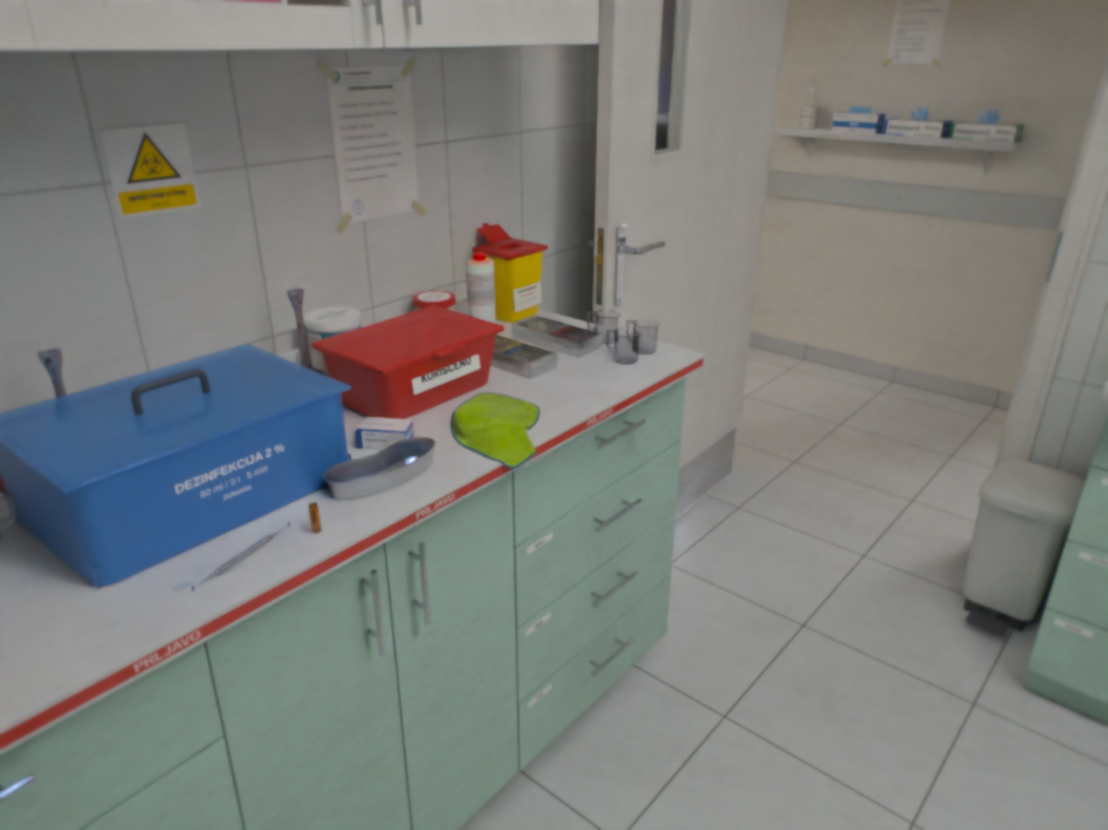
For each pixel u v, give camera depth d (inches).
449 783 62.13
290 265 64.62
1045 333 90.35
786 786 73.33
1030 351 91.94
